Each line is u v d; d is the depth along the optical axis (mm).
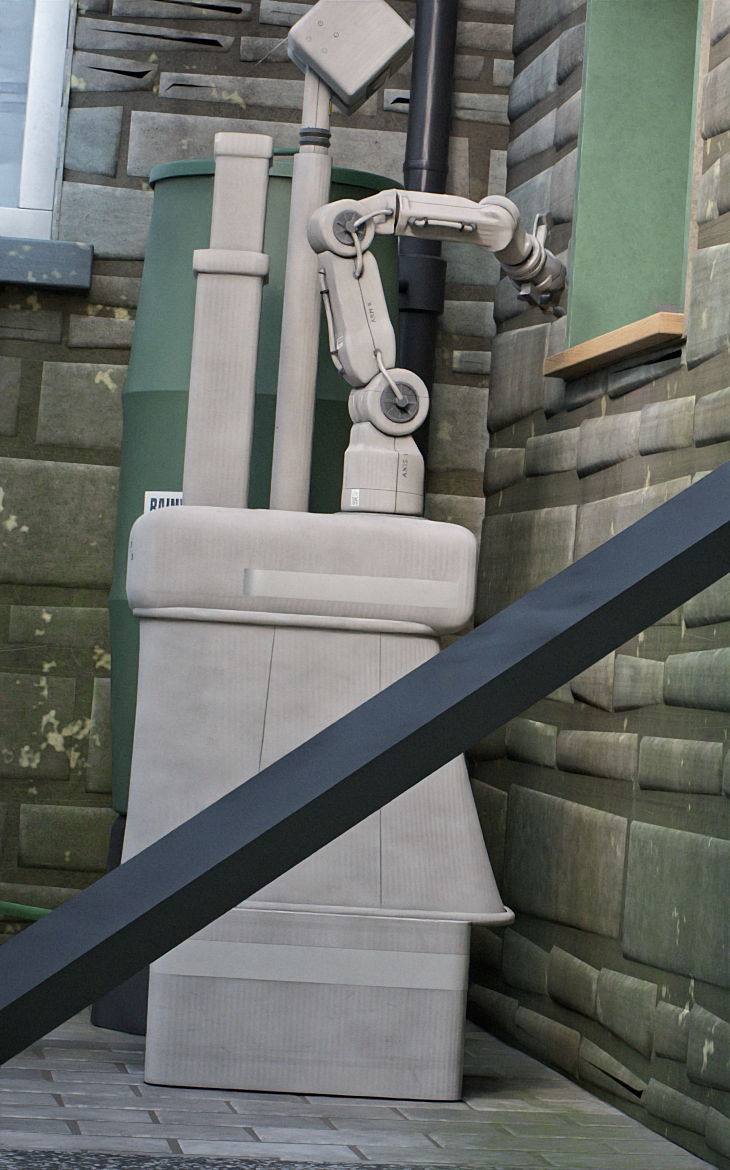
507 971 4944
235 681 4234
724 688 3836
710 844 3872
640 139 4814
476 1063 4658
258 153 4314
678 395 4176
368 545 4274
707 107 4101
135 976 4739
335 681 4250
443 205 4400
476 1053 4790
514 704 71
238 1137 3753
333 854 4227
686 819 4002
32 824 5201
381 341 4349
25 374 5212
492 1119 4072
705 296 4048
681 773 4013
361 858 4231
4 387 5199
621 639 72
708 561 72
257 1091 4190
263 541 4253
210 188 4760
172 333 4759
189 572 4239
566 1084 4494
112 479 5238
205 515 4251
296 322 4486
